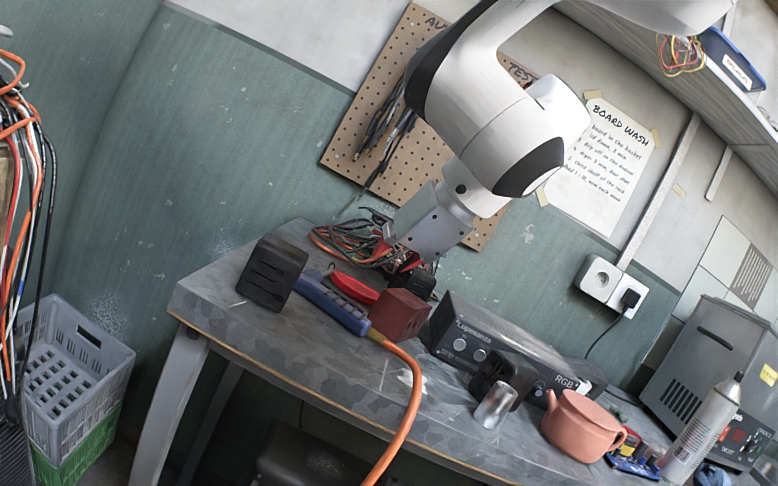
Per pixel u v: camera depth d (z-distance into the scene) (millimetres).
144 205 991
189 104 954
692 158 975
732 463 732
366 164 964
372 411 426
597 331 1043
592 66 943
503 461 437
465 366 598
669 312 1038
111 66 867
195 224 999
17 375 475
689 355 890
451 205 555
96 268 1017
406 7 924
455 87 414
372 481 402
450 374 571
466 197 531
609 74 946
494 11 377
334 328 515
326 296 540
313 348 439
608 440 485
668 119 961
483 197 527
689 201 993
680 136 967
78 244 1006
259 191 988
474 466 439
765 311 1041
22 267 401
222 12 921
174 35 927
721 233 1002
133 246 1007
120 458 1016
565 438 493
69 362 995
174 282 1022
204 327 412
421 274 738
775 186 930
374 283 801
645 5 288
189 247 1008
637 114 960
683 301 1030
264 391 1067
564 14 919
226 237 1004
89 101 855
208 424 1032
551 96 444
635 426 786
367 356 490
